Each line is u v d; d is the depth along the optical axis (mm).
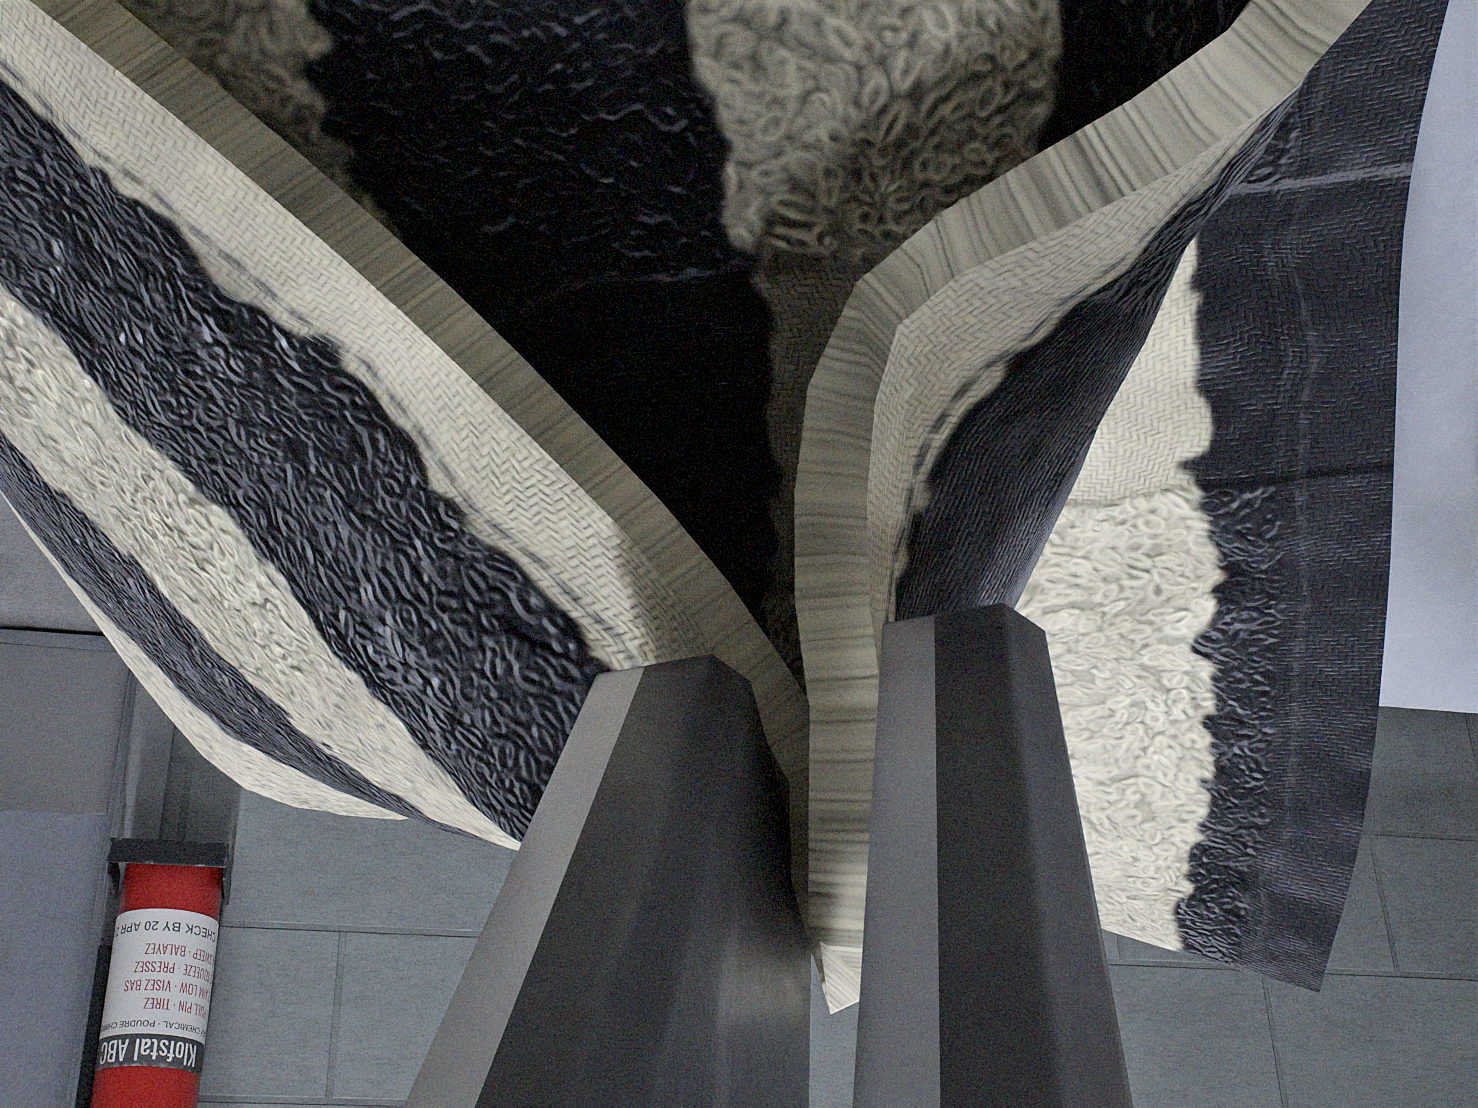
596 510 105
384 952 2071
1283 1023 2279
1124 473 153
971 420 100
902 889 72
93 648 2247
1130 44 102
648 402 136
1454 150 144
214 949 1959
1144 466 153
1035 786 78
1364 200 134
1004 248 87
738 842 90
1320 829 183
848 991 100
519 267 127
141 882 1940
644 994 71
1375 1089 2264
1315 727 175
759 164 120
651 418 137
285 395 118
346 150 119
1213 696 175
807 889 102
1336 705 172
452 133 118
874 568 97
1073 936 67
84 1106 1859
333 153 119
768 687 105
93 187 117
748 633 106
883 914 70
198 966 1920
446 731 123
